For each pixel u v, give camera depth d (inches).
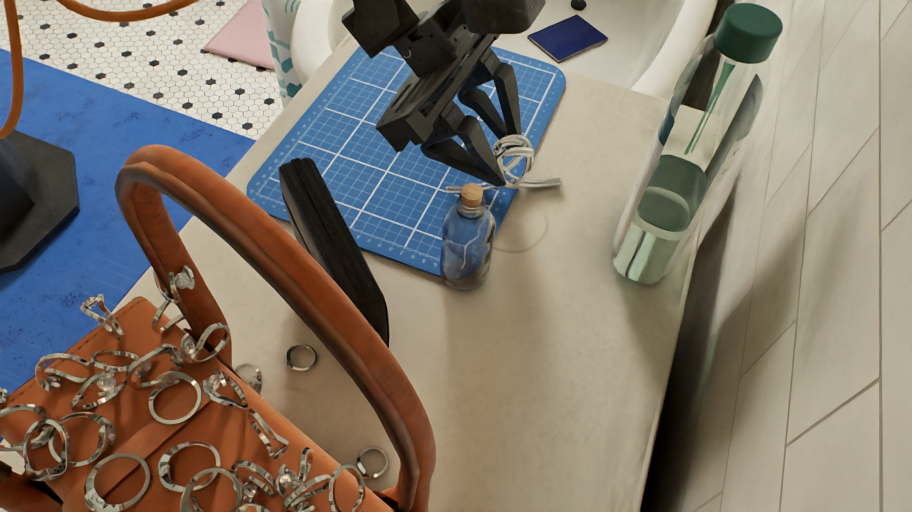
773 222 18.31
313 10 43.43
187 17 76.70
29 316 23.95
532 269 20.91
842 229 13.12
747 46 14.52
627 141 24.75
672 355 19.51
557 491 16.87
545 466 17.23
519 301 20.17
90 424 10.18
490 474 16.99
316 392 17.90
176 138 29.72
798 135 18.88
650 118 25.63
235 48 73.31
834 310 12.13
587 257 21.37
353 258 15.89
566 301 20.31
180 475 9.91
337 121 23.94
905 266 10.09
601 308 20.26
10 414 10.20
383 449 17.14
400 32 18.49
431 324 19.44
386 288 20.04
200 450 10.16
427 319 19.53
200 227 20.81
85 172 28.13
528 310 20.00
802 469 11.15
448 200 22.16
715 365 19.14
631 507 16.78
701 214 18.16
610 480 17.15
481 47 20.27
